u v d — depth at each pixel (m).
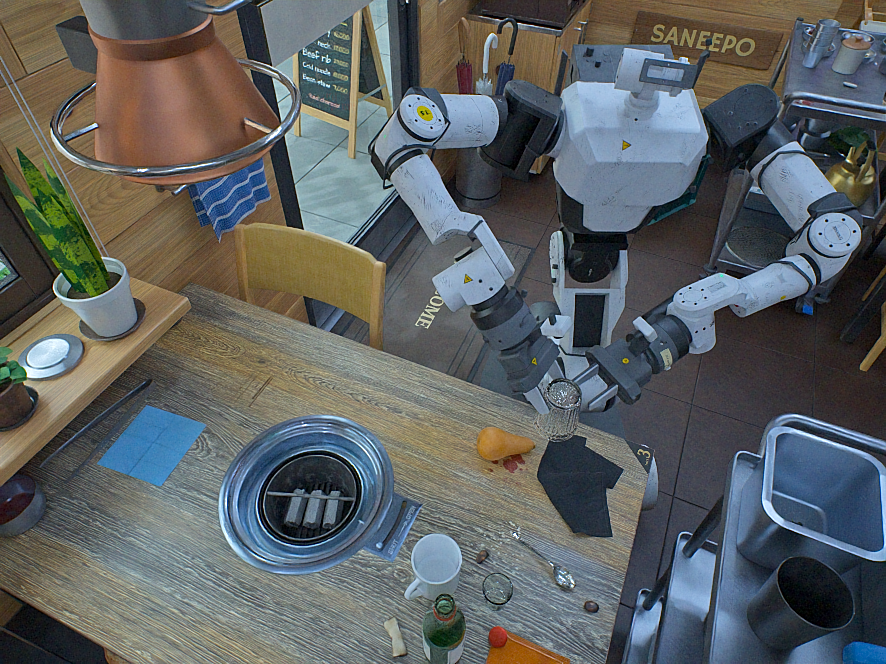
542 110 1.083
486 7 2.633
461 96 1.034
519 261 2.711
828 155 2.374
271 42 1.659
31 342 1.174
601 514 1.129
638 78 1.020
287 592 1.029
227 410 1.284
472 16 2.680
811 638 0.786
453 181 3.158
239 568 1.057
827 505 0.977
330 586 1.036
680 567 1.255
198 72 0.529
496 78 2.828
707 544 1.275
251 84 0.591
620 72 1.020
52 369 1.113
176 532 1.100
